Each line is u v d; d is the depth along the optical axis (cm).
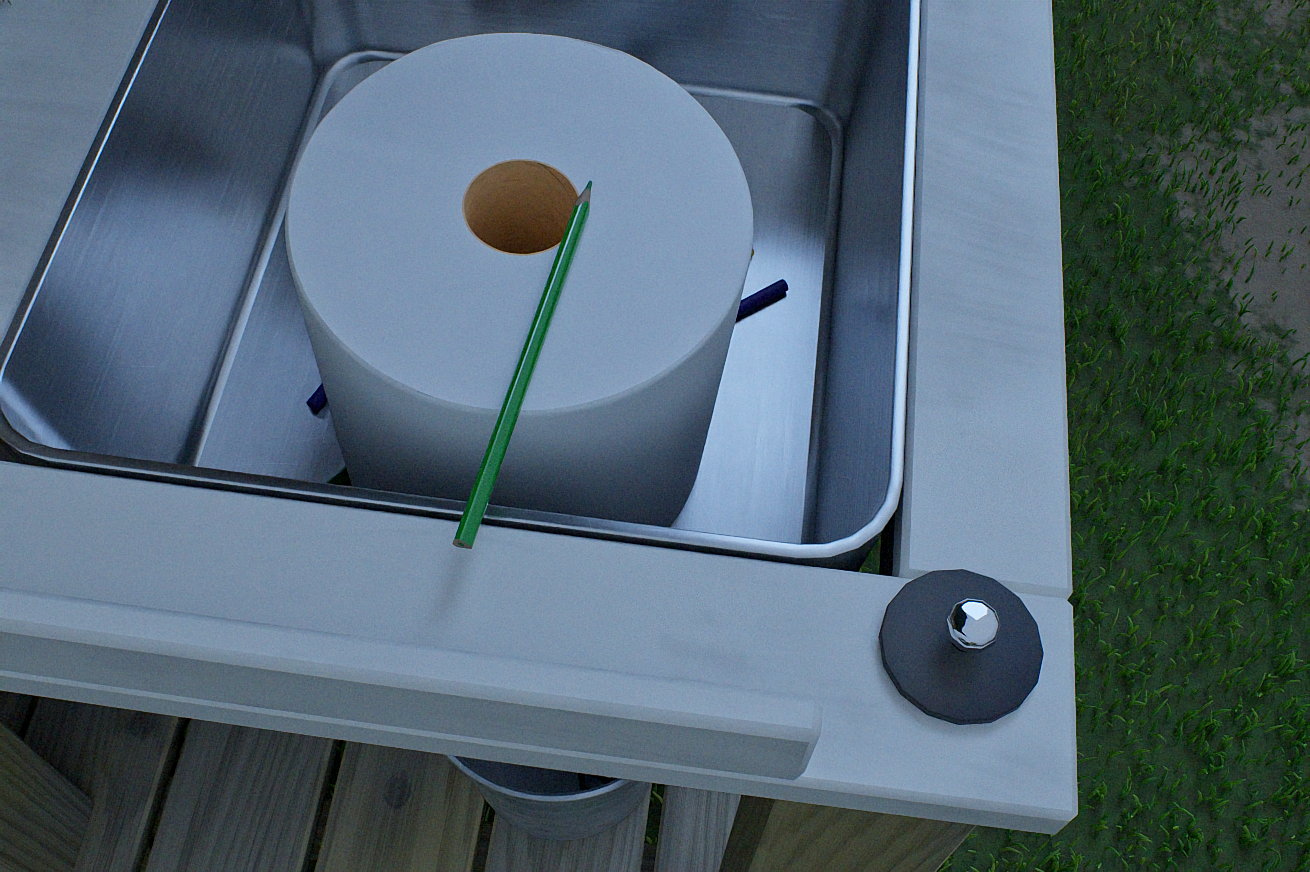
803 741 44.8
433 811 103.0
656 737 46.3
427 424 55.6
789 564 53.5
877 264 66.6
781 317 81.4
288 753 104.9
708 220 58.5
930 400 57.3
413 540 53.2
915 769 49.2
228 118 76.3
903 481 55.7
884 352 60.8
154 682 48.3
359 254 56.3
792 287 82.6
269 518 53.5
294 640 45.7
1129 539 153.0
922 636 50.9
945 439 56.3
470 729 48.2
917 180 63.8
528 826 98.4
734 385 78.8
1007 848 133.7
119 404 66.8
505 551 53.1
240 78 77.3
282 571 52.4
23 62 65.7
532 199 61.6
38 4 67.8
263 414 76.8
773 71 88.8
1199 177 181.5
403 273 56.0
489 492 51.4
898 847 56.1
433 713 47.2
